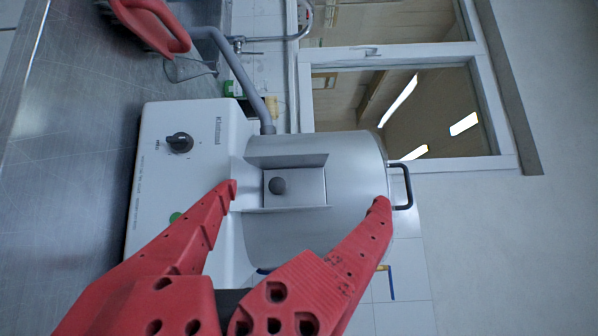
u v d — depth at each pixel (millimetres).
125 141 357
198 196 339
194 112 372
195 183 343
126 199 354
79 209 277
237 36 873
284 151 415
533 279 739
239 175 324
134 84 383
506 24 983
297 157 327
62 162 259
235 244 337
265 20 1004
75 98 278
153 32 384
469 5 1097
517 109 914
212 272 313
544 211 790
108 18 333
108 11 317
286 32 987
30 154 228
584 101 890
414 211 797
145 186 343
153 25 385
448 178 894
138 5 318
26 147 225
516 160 885
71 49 275
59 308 248
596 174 819
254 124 885
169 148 357
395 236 778
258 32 989
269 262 422
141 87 400
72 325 53
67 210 263
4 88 224
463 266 752
